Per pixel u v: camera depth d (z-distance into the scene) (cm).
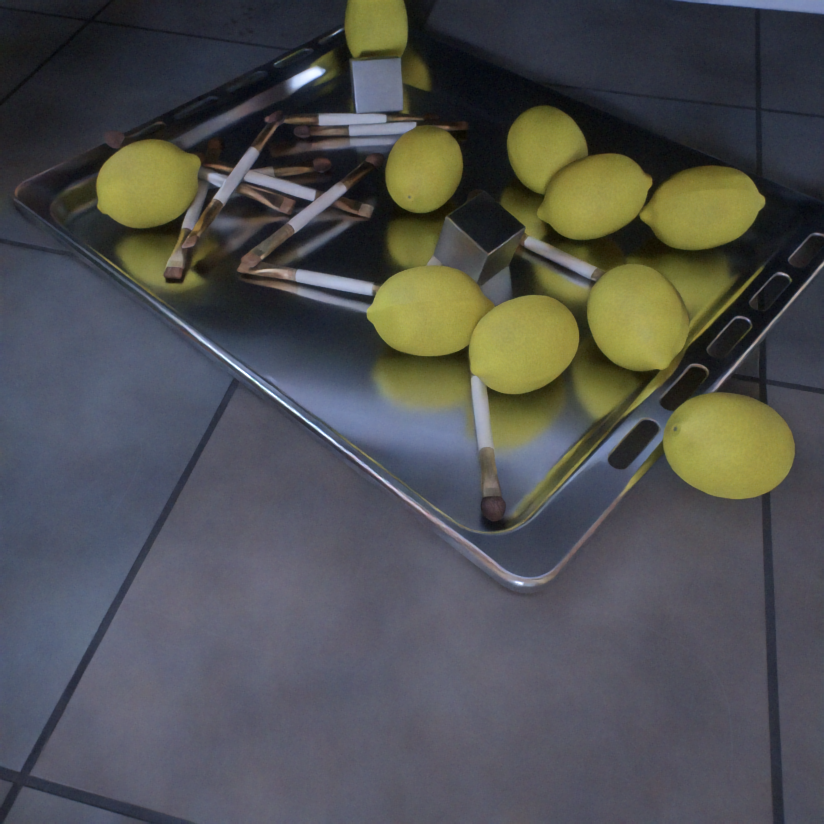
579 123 60.1
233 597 37.0
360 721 33.4
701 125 62.1
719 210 48.4
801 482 41.1
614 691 34.2
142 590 37.2
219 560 38.2
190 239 51.1
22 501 40.3
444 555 38.4
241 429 43.2
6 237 53.5
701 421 36.8
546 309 41.8
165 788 31.8
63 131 61.5
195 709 33.8
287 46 70.1
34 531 39.2
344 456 40.1
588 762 32.4
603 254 52.4
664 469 41.6
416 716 33.6
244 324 48.2
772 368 46.1
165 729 33.3
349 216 54.9
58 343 47.3
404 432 43.0
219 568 37.9
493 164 58.8
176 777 32.1
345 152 59.8
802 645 35.6
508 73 63.6
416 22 72.9
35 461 41.9
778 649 35.5
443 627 36.0
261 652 35.3
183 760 32.5
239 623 36.2
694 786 31.9
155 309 46.8
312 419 41.4
